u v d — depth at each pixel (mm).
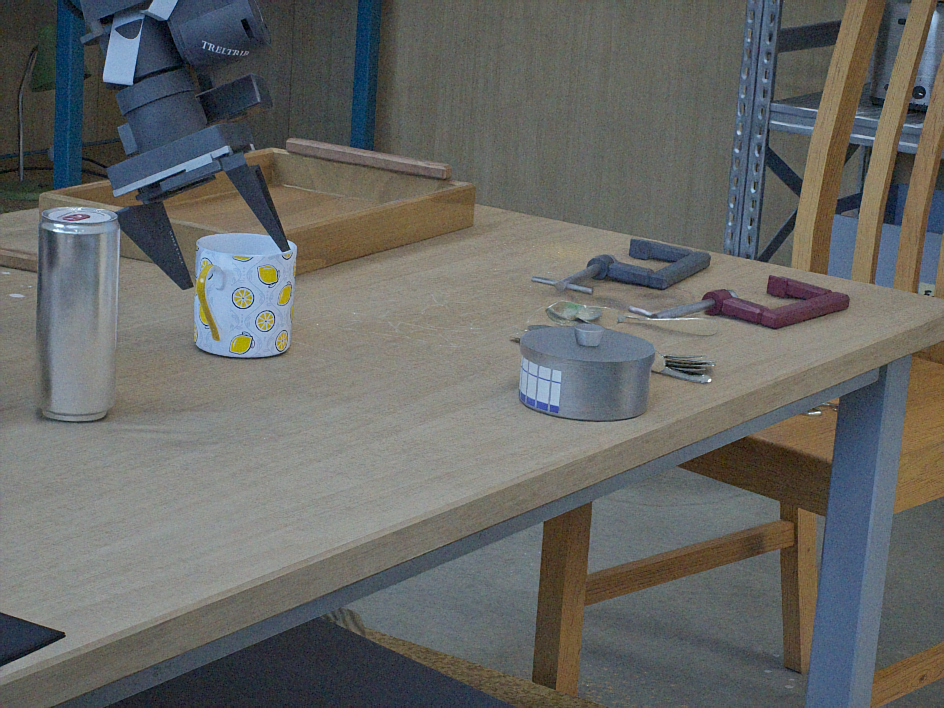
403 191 2484
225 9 1821
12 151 5258
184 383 1823
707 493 3802
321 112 5481
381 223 2303
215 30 1823
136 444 1666
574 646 2751
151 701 2046
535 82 5132
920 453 2475
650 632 3198
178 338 1950
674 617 3259
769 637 3210
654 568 2835
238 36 1826
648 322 2046
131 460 1631
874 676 2534
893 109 2845
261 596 1431
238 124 1862
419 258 2298
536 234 2443
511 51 5153
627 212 5056
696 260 2311
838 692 2330
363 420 1760
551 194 5159
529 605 3266
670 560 2853
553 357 1789
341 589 1579
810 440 2473
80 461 1621
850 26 2864
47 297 1679
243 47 1834
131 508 1534
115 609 1363
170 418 1732
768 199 4858
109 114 5491
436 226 2394
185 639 1378
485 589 3314
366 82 5242
